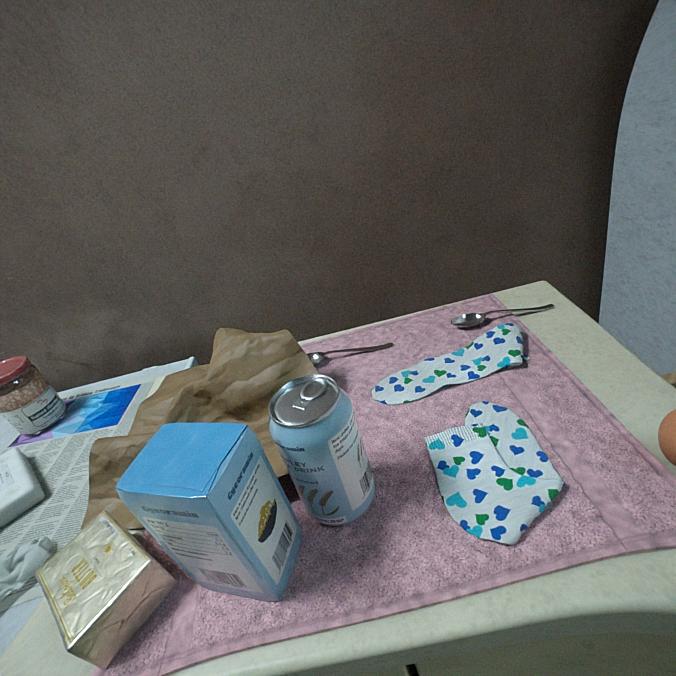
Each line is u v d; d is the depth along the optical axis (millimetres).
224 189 725
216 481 238
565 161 747
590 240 836
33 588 459
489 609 266
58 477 607
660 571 264
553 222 809
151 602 309
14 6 589
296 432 278
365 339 571
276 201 743
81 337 854
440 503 337
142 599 302
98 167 685
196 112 656
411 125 695
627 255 741
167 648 290
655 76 610
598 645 290
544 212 797
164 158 689
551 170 754
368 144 706
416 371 482
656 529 279
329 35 616
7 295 790
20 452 644
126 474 260
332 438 282
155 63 615
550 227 814
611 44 659
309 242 789
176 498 236
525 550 288
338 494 309
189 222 750
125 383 800
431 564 297
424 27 620
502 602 267
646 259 693
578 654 298
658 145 617
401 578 293
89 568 316
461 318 543
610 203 750
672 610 254
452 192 762
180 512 245
